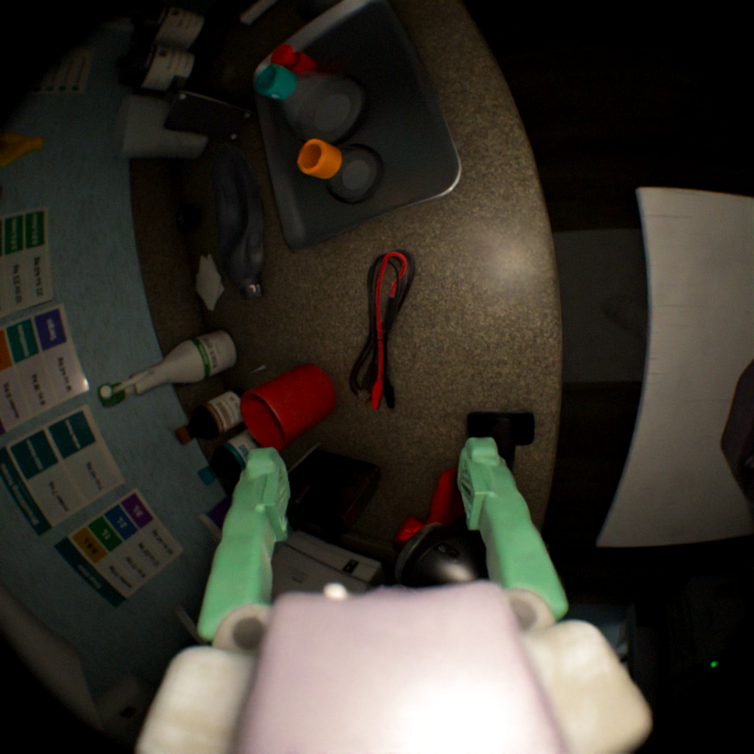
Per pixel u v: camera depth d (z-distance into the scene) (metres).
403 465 0.343
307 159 0.180
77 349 0.270
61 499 0.219
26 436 0.184
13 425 0.166
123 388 0.266
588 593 1.246
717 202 0.094
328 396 0.338
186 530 0.413
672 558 0.842
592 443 0.991
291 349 0.363
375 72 0.164
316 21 0.133
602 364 0.861
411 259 0.235
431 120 0.171
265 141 0.230
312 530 0.593
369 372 0.298
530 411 0.230
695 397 0.174
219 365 0.411
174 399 0.427
